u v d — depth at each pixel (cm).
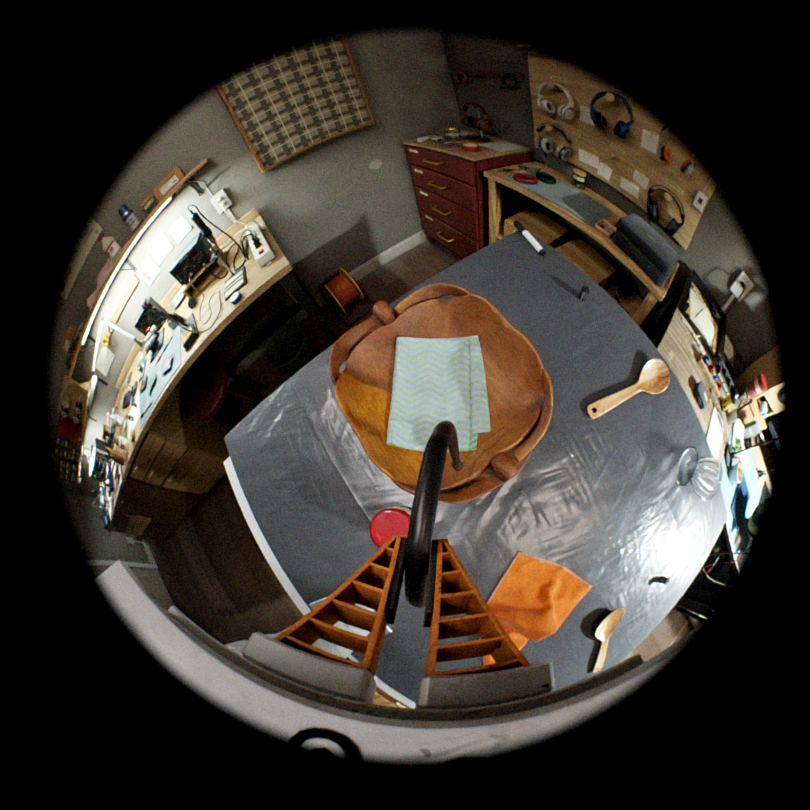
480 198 99.5
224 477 137.7
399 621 35.7
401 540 8.4
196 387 101.5
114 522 59.4
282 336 136.2
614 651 19.8
